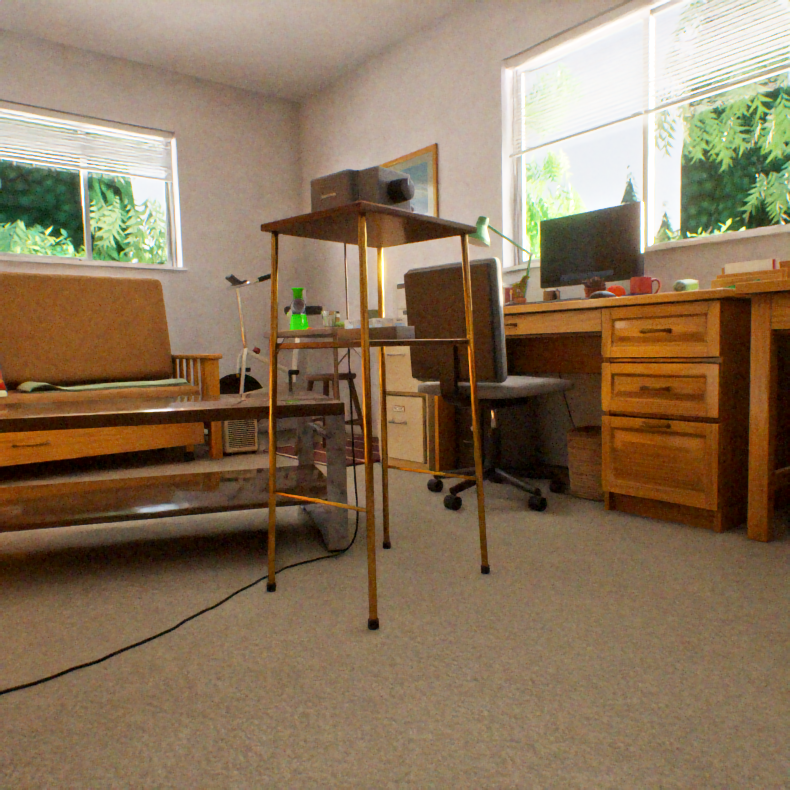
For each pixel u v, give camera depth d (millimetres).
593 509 2330
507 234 3398
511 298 3235
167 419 1746
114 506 1861
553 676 1166
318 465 3352
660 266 2719
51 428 1666
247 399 2086
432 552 1887
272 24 3668
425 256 3857
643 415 2182
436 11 3570
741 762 916
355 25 3703
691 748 951
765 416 1875
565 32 3020
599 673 1173
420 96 3797
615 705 1068
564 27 3004
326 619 1437
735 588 1558
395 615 1449
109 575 1758
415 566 1770
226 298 4546
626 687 1123
